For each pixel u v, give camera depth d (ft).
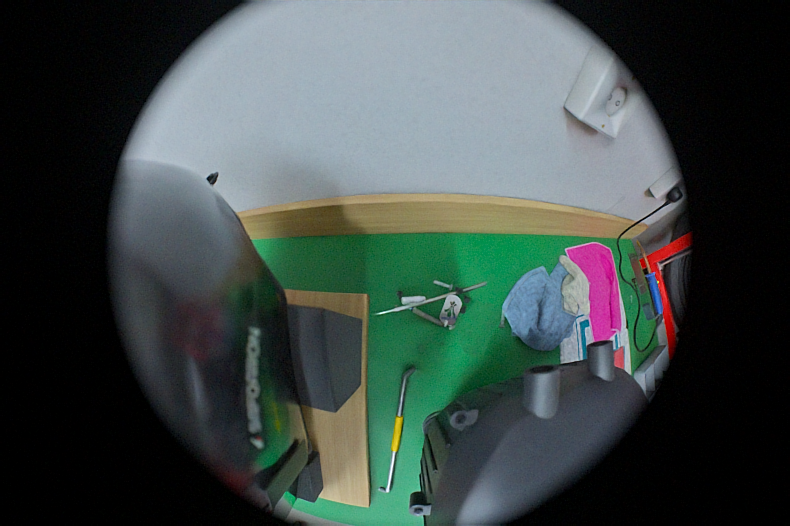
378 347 0.823
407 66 0.356
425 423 0.597
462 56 0.306
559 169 0.634
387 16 0.206
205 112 0.314
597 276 0.867
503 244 1.040
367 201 0.844
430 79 0.393
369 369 0.773
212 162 0.546
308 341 0.407
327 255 1.055
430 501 0.180
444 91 0.428
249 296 0.254
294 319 0.415
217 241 0.203
